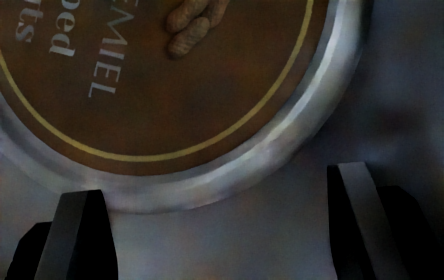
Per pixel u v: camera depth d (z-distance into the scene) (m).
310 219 0.290
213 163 0.179
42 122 0.193
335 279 0.286
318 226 0.289
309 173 0.290
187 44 0.181
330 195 0.136
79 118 0.190
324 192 0.288
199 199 0.177
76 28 0.190
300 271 0.290
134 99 0.185
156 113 0.183
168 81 0.183
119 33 0.187
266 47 0.176
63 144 0.191
